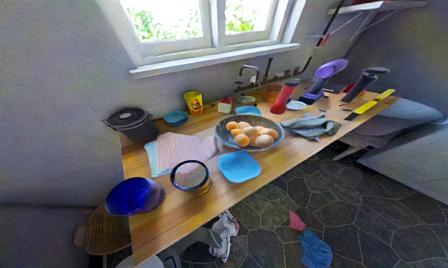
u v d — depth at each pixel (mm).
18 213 577
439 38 705
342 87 632
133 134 418
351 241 745
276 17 597
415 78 834
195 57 525
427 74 793
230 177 323
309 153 372
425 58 769
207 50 528
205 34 521
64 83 357
